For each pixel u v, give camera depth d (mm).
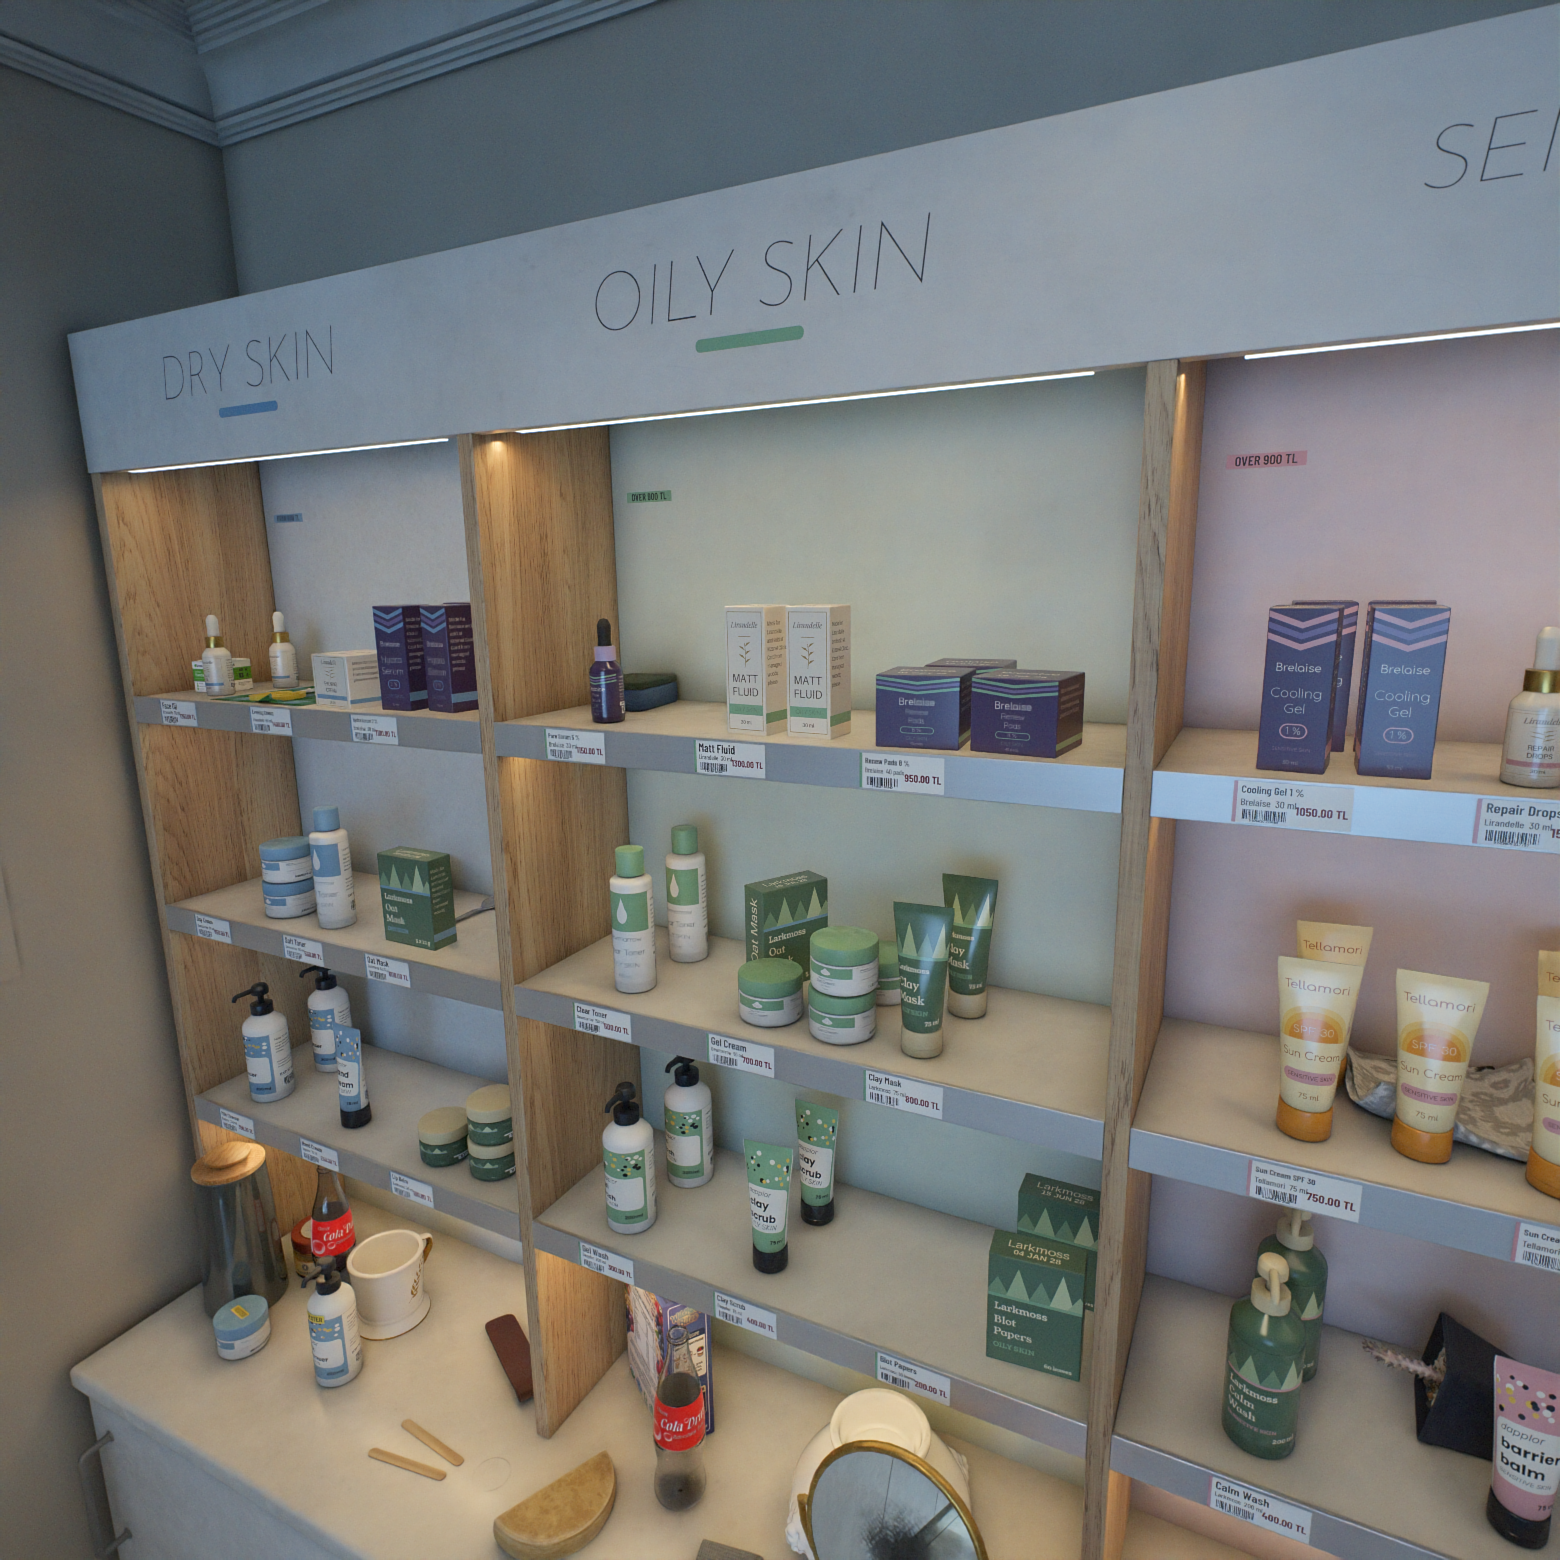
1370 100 586
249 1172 1368
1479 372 762
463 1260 1499
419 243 1245
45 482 1212
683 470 1101
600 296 853
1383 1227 703
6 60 1137
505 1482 1131
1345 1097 816
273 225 1355
